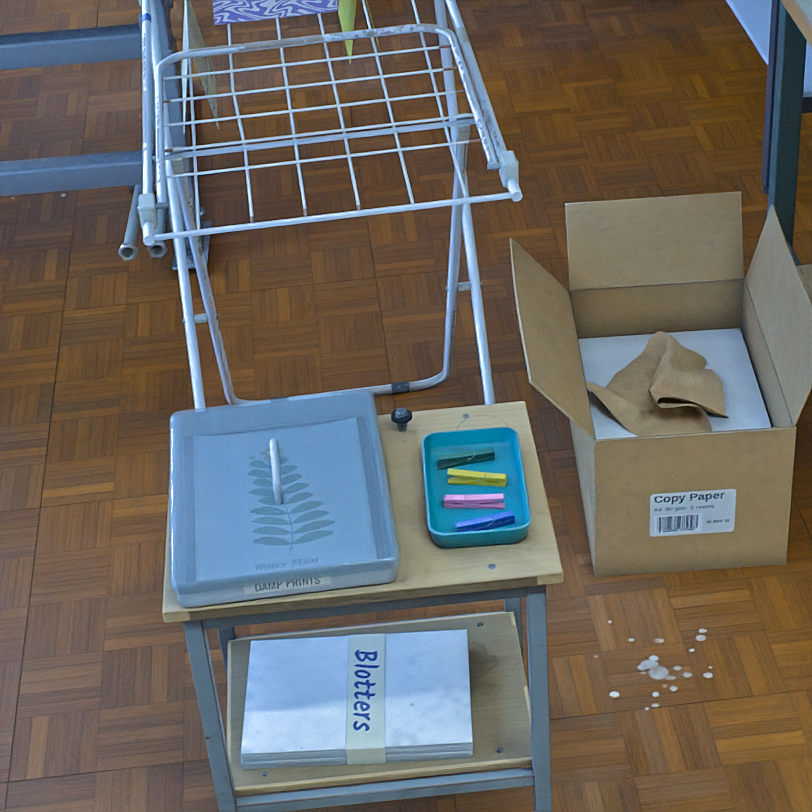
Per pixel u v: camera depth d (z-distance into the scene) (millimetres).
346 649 2401
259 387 3281
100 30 3423
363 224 3735
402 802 2453
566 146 3950
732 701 2563
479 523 2087
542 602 2075
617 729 2535
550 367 2681
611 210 2948
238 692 2391
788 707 2546
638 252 2960
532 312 2774
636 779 2458
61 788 2518
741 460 2666
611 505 2712
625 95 4130
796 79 2997
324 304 3494
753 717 2535
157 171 2323
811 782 2432
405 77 4288
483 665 2400
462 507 2132
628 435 2799
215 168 3981
